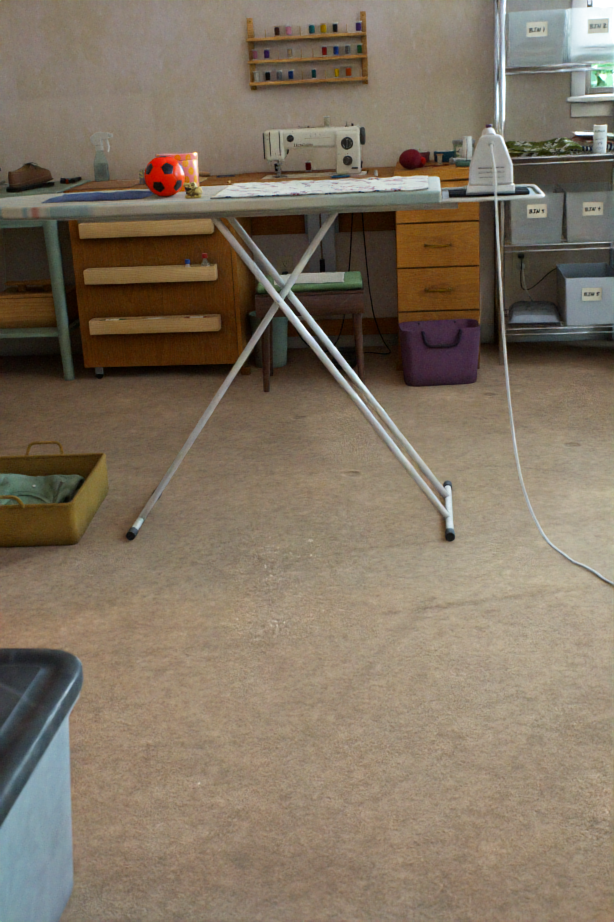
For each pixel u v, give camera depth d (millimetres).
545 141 4760
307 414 4206
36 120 5023
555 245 4975
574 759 2063
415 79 4823
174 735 2205
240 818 1949
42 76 4964
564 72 4759
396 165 4728
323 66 4842
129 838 1913
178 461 3180
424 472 3260
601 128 4443
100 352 4818
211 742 2175
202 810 1976
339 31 4794
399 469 3585
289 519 3233
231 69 4881
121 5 4844
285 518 3242
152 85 4931
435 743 2134
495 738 2140
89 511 3270
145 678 2419
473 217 4487
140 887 1796
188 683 2390
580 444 3727
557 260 4993
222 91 4911
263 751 2137
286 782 2041
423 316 4623
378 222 4987
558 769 2037
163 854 1869
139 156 5028
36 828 1587
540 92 4792
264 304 4357
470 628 2559
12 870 1503
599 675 2337
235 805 1984
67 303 4920
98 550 3090
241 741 2173
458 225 4502
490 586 2757
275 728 2210
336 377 3038
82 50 4915
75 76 4950
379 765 2076
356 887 1771
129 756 2144
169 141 4996
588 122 4809
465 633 2537
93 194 3082
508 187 2811
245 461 3734
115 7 4849
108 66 4925
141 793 2031
